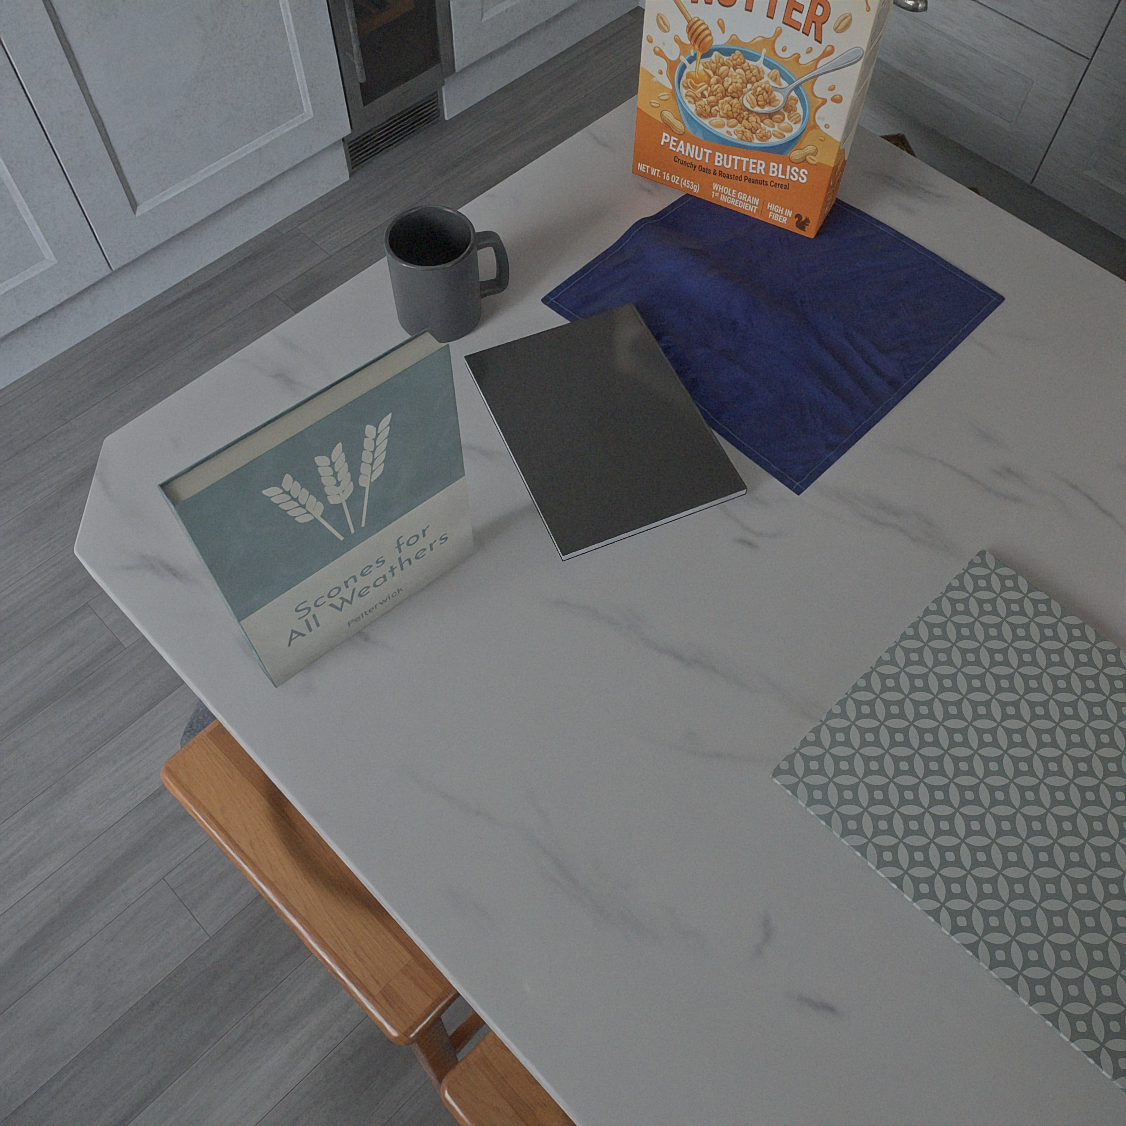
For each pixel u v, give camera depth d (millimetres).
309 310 992
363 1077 1482
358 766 768
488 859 735
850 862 738
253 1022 1516
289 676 799
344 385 630
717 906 721
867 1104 661
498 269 967
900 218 1067
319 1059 1493
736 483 886
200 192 2080
